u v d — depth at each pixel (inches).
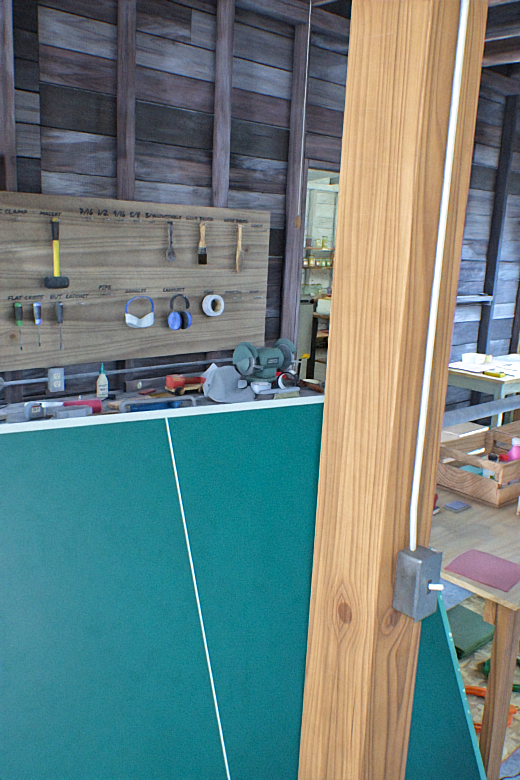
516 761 95.59
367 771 47.18
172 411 71.52
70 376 136.11
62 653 60.46
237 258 156.93
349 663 46.10
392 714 47.96
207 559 68.98
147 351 147.27
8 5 116.23
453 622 113.38
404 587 44.15
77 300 134.20
